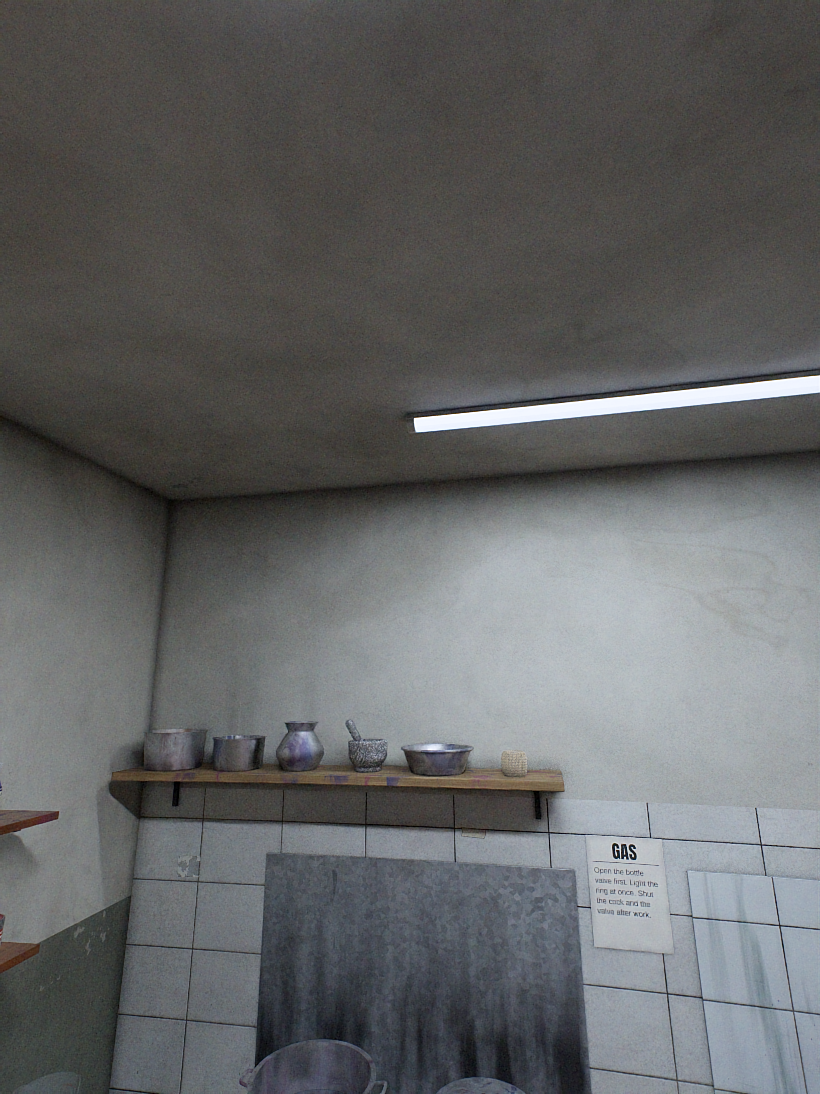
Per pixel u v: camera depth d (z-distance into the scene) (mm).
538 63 764
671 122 844
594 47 748
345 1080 1733
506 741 1991
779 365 1467
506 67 768
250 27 724
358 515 2286
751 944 1726
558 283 1162
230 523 2395
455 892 1919
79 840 1918
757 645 1900
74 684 1923
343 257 1090
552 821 1910
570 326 1298
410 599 2169
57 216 1003
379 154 886
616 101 813
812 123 853
